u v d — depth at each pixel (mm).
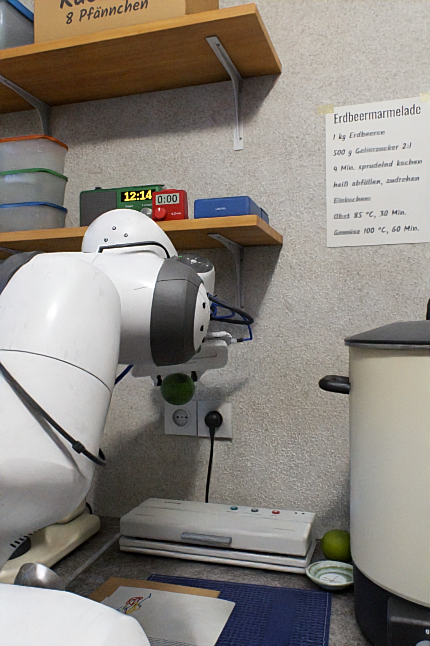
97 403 404
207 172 1292
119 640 302
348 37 1196
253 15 1008
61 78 1256
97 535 1240
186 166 1308
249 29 1056
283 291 1237
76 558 1117
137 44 1108
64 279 423
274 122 1245
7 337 391
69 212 1402
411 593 717
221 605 911
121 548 1134
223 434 1266
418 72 1153
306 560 1029
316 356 1215
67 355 392
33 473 353
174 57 1163
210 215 1050
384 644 759
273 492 1243
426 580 703
